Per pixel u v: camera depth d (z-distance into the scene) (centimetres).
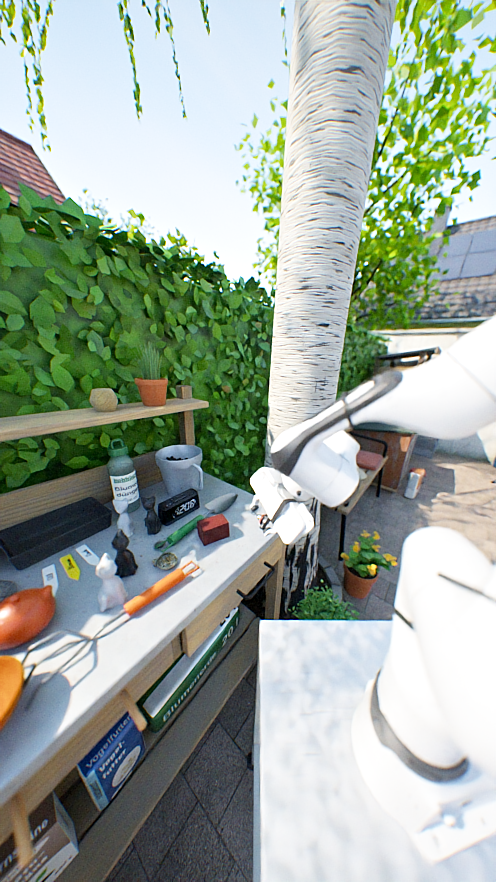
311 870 30.6
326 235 67.9
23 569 55.7
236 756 85.7
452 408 29.0
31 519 65.1
